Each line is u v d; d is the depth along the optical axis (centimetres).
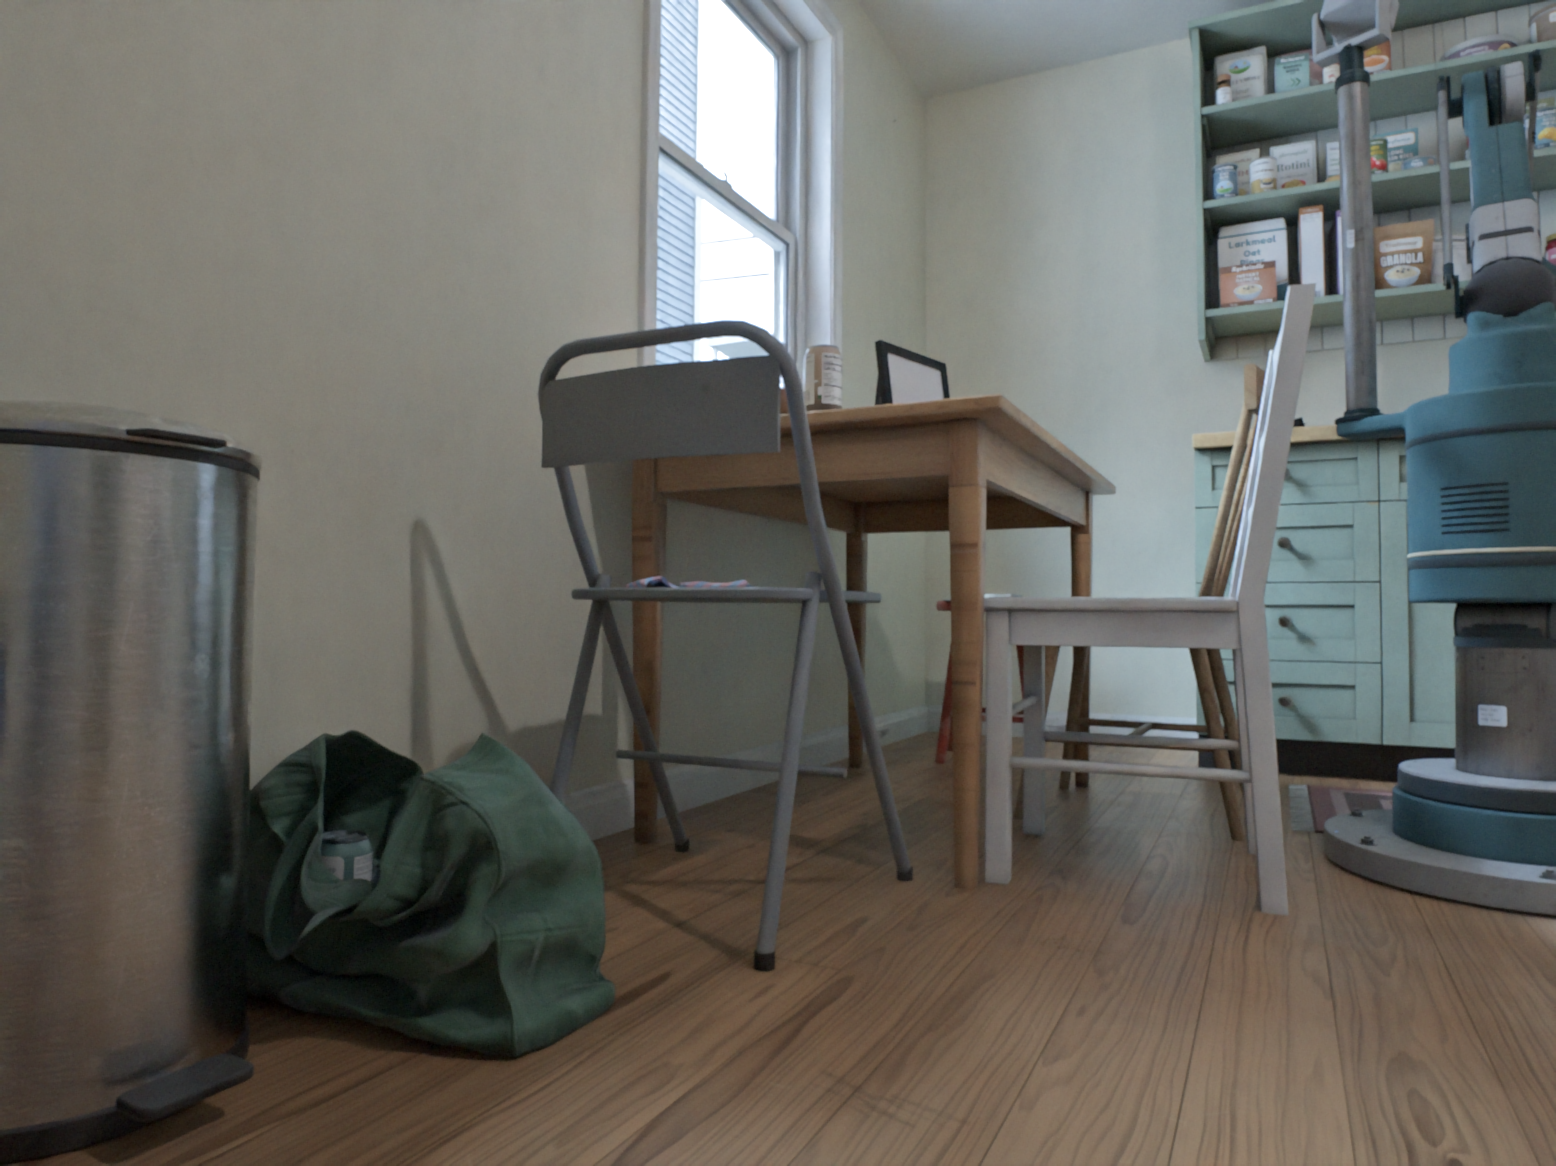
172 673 80.4
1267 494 139.8
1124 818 202.4
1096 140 331.9
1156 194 322.2
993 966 116.9
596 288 184.7
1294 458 255.0
